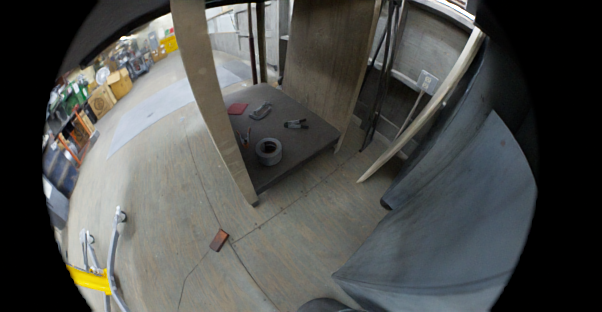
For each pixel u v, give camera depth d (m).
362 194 0.791
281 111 0.981
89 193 0.555
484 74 0.110
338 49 0.574
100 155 0.883
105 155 0.889
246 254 0.588
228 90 1.511
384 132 1.062
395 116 0.930
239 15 1.587
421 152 0.488
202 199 0.741
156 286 0.380
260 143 0.711
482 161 0.129
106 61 2.215
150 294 0.332
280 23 1.160
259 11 0.769
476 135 0.184
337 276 0.441
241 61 2.253
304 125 0.861
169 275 0.447
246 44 1.913
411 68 0.643
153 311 0.267
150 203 0.676
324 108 0.877
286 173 0.711
